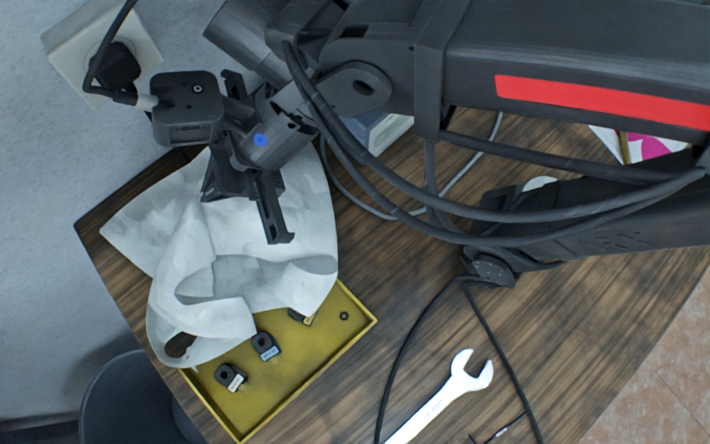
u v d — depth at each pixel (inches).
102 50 8.71
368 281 19.74
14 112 13.65
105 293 28.33
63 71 12.59
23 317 22.95
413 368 18.37
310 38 9.91
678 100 6.09
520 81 7.59
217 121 10.79
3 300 20.45
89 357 34.16
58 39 12.12
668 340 50.31
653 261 20.01
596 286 19.60
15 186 16.06
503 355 18.31
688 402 47.23
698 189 8.42
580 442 46.18
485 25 7.51
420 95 8.51
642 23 6.31
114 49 12.87
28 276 20.77
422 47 7.53
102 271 19.74
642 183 7.22
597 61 6.40
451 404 17.80
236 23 9.73
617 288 19.54
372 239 20.44
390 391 18.02
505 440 17.19
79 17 12.44
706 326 50.78
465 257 19.86
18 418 32.43
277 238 12.65
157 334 17.96
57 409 37.57
